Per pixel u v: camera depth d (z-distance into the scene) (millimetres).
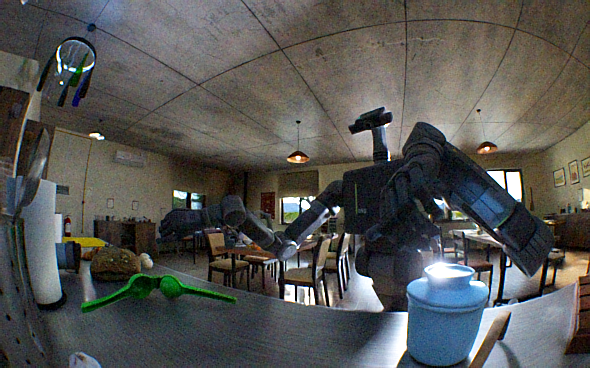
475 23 1116
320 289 2994
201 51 1764
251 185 7851
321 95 2758
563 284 1089
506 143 3743
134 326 243
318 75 2307
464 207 406
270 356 235
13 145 521
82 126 2712
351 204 761
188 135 3986
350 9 1337
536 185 3914
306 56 1973
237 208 558
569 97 1128
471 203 298
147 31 1303
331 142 4665
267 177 7597
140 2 941
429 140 309
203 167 6667
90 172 3272
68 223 2615
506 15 803
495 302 942
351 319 345
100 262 391
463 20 1146
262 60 2017
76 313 195
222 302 413
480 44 1348
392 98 2716
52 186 219
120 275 424
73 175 2861
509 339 161
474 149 4488
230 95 2680
